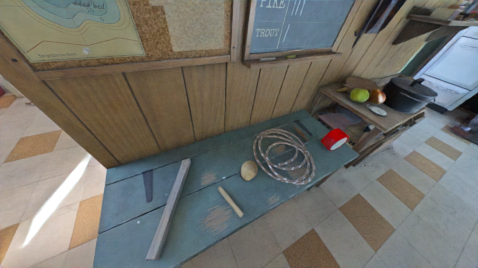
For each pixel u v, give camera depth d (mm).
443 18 639
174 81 412
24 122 1148
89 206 789
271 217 833
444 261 761
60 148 1018
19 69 257
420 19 678
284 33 459
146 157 545
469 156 1343
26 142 1026
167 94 427
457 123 1725
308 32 500
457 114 1878
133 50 315
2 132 1066
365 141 653
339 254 742
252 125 724
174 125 514
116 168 504
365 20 606
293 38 488
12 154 955
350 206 919
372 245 782
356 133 850
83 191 838
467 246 820
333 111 991
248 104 621
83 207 783
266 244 743
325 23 507
